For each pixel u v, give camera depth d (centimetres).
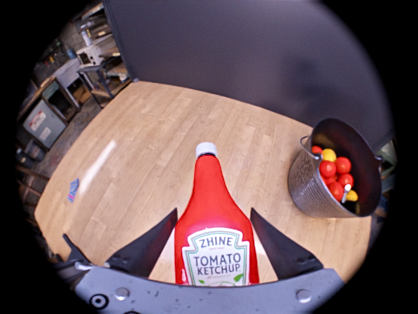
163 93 78.7
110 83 157.4
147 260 6.7
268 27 35.8
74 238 37.6
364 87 30.7
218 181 15.9
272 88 56.8
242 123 63.8
